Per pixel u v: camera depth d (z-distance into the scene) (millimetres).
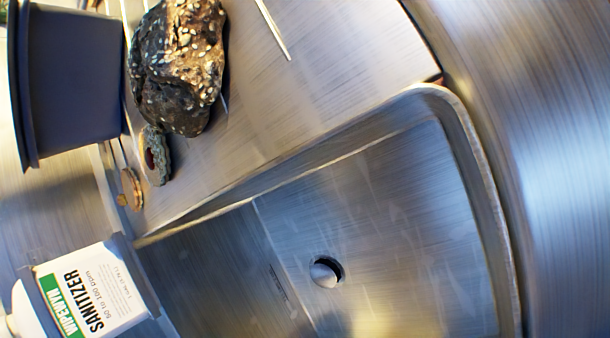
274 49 126
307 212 496
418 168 356
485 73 65
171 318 342
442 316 373
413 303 403
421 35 85
